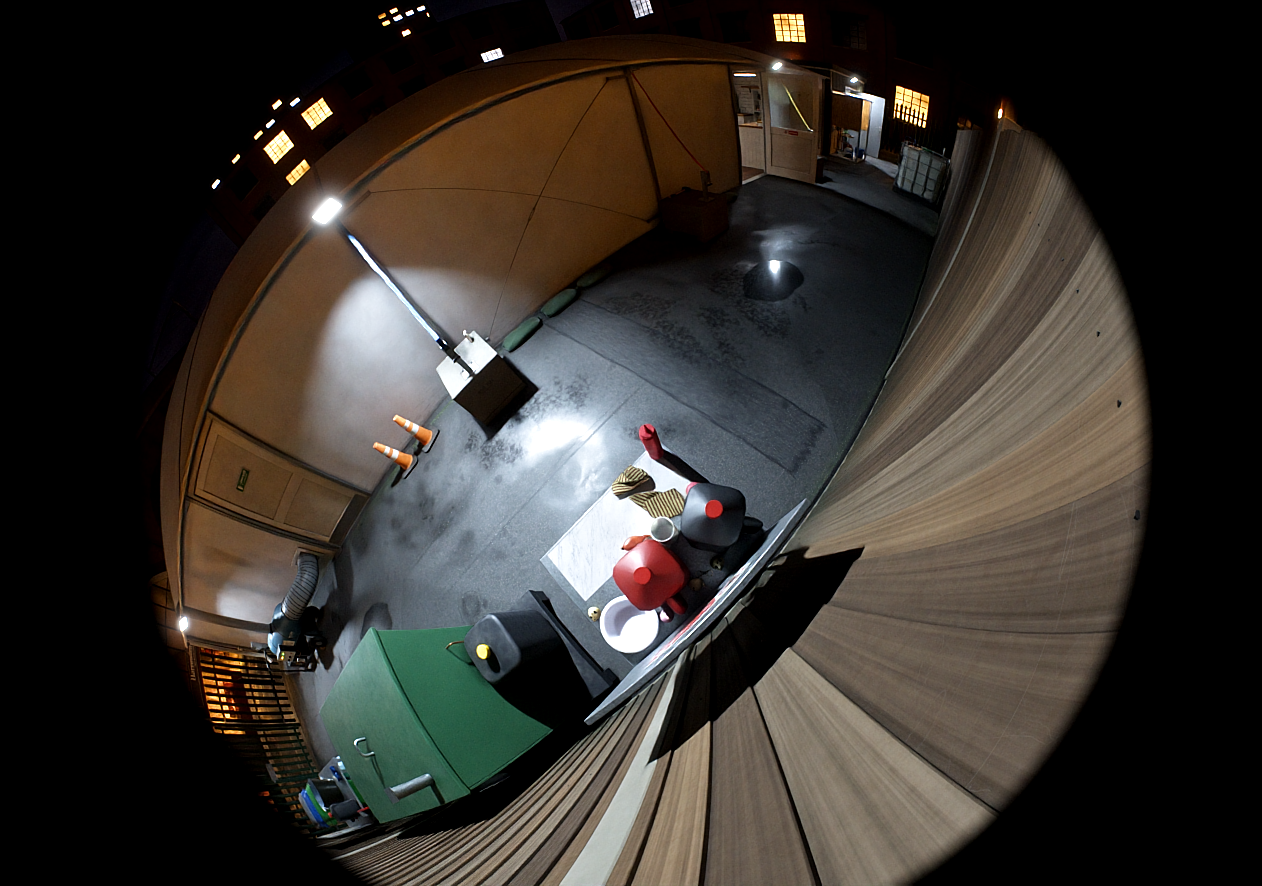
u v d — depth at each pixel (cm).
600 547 94.7
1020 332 18.1
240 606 109.5
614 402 217.0
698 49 169.0
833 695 21.6
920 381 70.8
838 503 94.1
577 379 234.5
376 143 100.7
